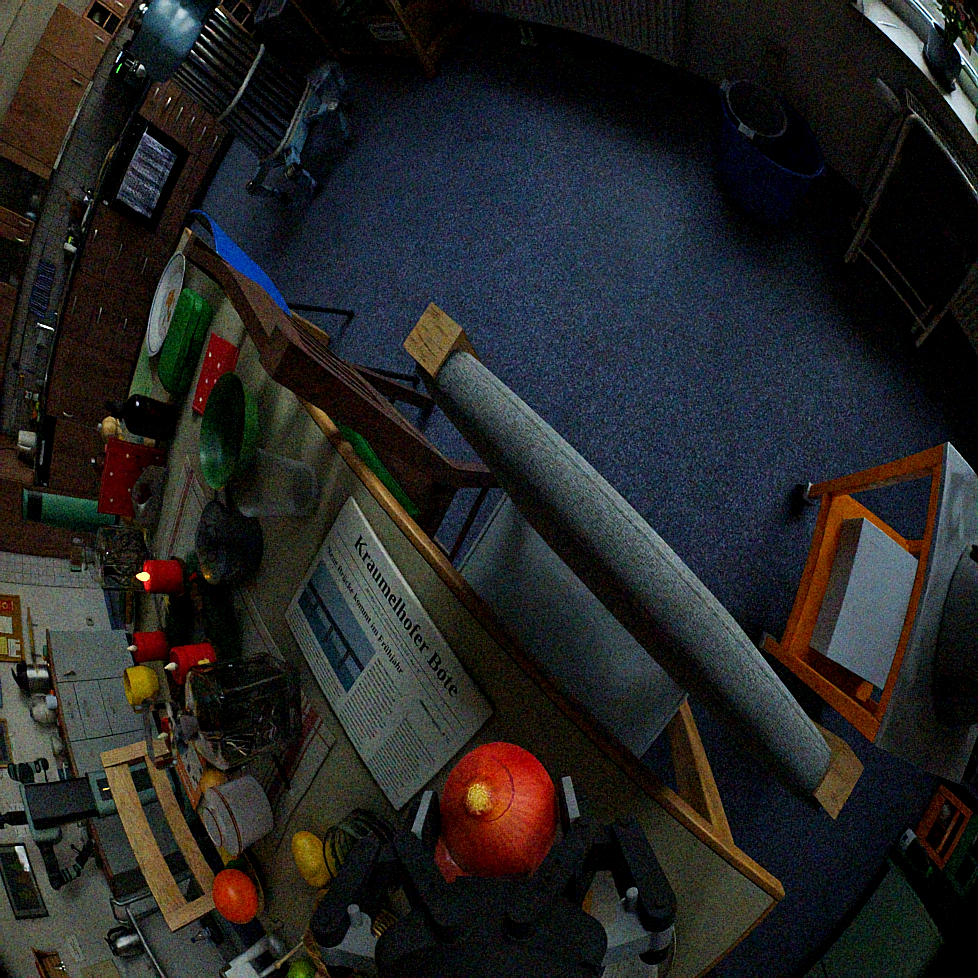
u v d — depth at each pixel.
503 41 1.419
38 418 1.884
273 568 0.557
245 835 0.448
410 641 0.440
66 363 1.915
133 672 0.662
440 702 0.416
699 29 0.818
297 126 1.518
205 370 0.696
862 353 0.749
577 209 1.195
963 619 0.153
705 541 0.940
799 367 0.856
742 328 0.945
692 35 0.861
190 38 0.871
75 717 1.378
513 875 0.119
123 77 1.421
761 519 0.875
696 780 0.499
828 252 0.815
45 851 0.529
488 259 1.307
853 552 0.529
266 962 1.433
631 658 0.569
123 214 1.909
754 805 0.745
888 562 0.469
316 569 0.509
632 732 0.548
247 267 0.770
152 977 0.735
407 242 1.461
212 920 1.236
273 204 1.931
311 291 1.659
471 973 0.058
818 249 0.833
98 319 2.049
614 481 1.065
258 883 0.511
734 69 0.837
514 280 1.258
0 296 1.216
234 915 0.402
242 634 0.576
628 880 0.104
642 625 0.209
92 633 1.924
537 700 0.382
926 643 0.214
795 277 0.872
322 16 1.878
